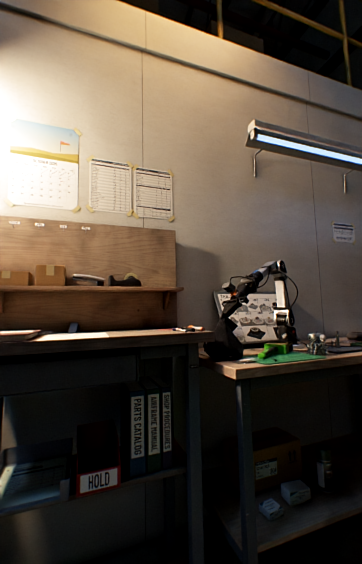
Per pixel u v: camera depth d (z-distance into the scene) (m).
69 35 1.529
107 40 1.605
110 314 1.396
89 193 1.468
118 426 1.389
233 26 5.018
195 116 1.757
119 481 0.972
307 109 2.120
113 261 1.431
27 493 0.935
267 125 1.527
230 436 1.595
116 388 1.406
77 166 1.462
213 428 1.564
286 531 1.042
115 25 1.612
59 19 1.499
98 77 1.560
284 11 2.224
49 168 1.412
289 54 5.345
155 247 1.520
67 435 1.306
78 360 0.955
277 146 1.644
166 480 1.336
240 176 1.828
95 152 1.506
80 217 1.439
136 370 1.038
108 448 1.214
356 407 1.895
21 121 1.391
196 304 1.613
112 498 1.343
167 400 1.101
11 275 1.171
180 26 1.771
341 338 1.900
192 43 1.789
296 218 1.958
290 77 2.067
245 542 0.966
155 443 1.066
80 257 1.376
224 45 1.880
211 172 1.752
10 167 1.349
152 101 1.662
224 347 1.148
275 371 1.029
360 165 1.888
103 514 1.321
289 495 1.186
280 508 1.126
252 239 1.804
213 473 1.436
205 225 1.694
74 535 1.270
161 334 1.019
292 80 2.071
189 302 1.599
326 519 1.096
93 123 1.520
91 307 1.368
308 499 1.202
